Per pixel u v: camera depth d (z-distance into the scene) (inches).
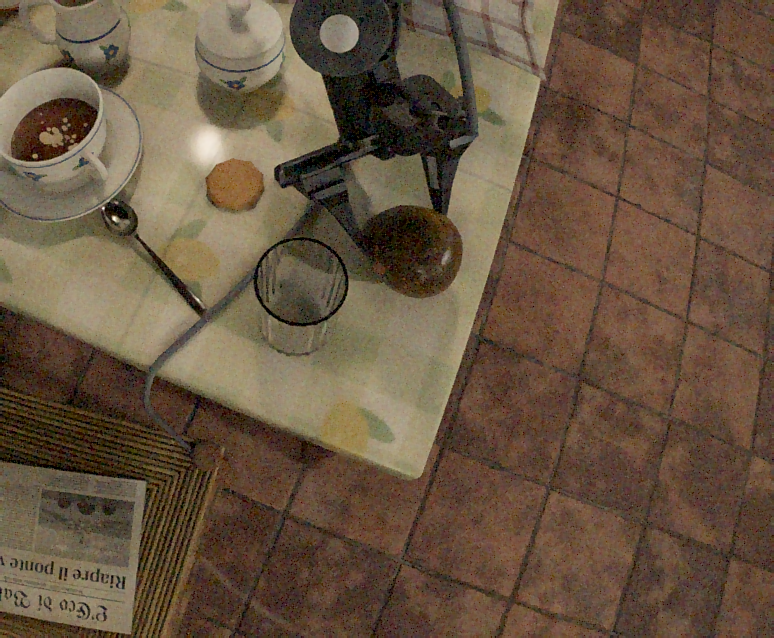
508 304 53.26
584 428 49.78
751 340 52.19
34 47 24.65
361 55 14.33
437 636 44.70
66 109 21.81
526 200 56.49
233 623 45.15
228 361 20.41
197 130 23.18
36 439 32.26
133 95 23.73
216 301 21.05
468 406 50.45
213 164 22.71
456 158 18.91
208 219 22.00
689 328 52.58
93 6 20.53
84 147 19.86
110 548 30.17
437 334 20.71
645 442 49.30
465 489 48.33
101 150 21.27
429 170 19.94
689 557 46.02
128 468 31.83
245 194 21.89
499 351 51.92
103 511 30.75
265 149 22.91
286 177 18.35
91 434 32.24
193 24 24.91
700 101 61.14
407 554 46.78
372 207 22.17
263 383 20.19
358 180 22.52
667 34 64.27
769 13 66.25
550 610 45.14
